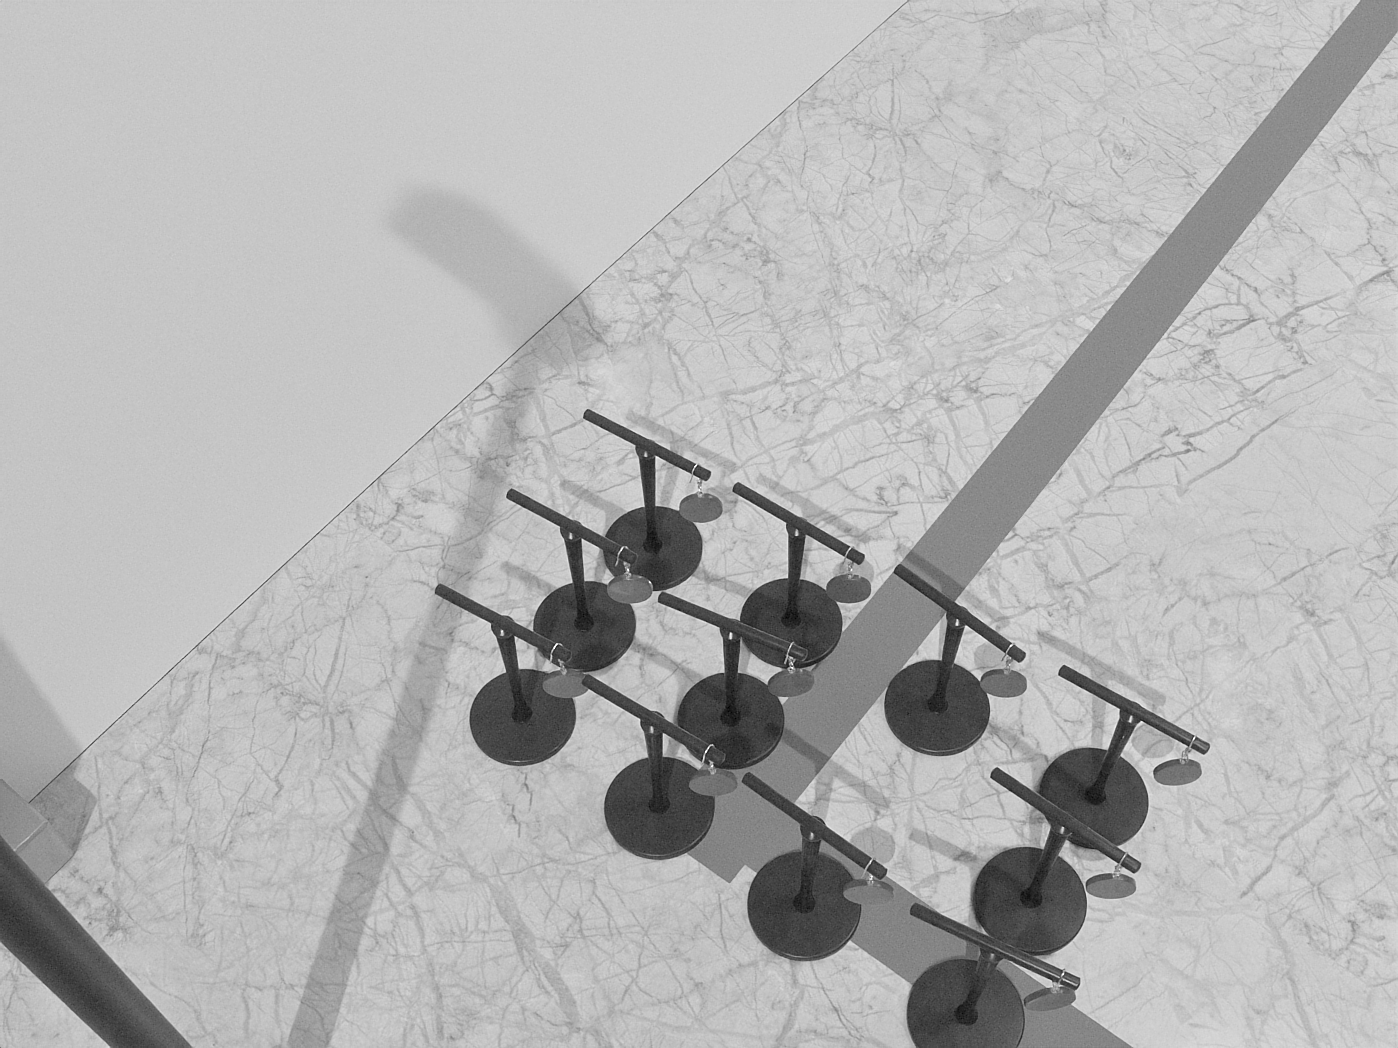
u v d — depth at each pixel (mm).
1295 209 948
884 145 979
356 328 752
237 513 749
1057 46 1035
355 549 809
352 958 686
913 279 914
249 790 732
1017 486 830
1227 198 953
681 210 947
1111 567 801
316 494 795
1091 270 918
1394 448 844
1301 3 1064
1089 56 1029
